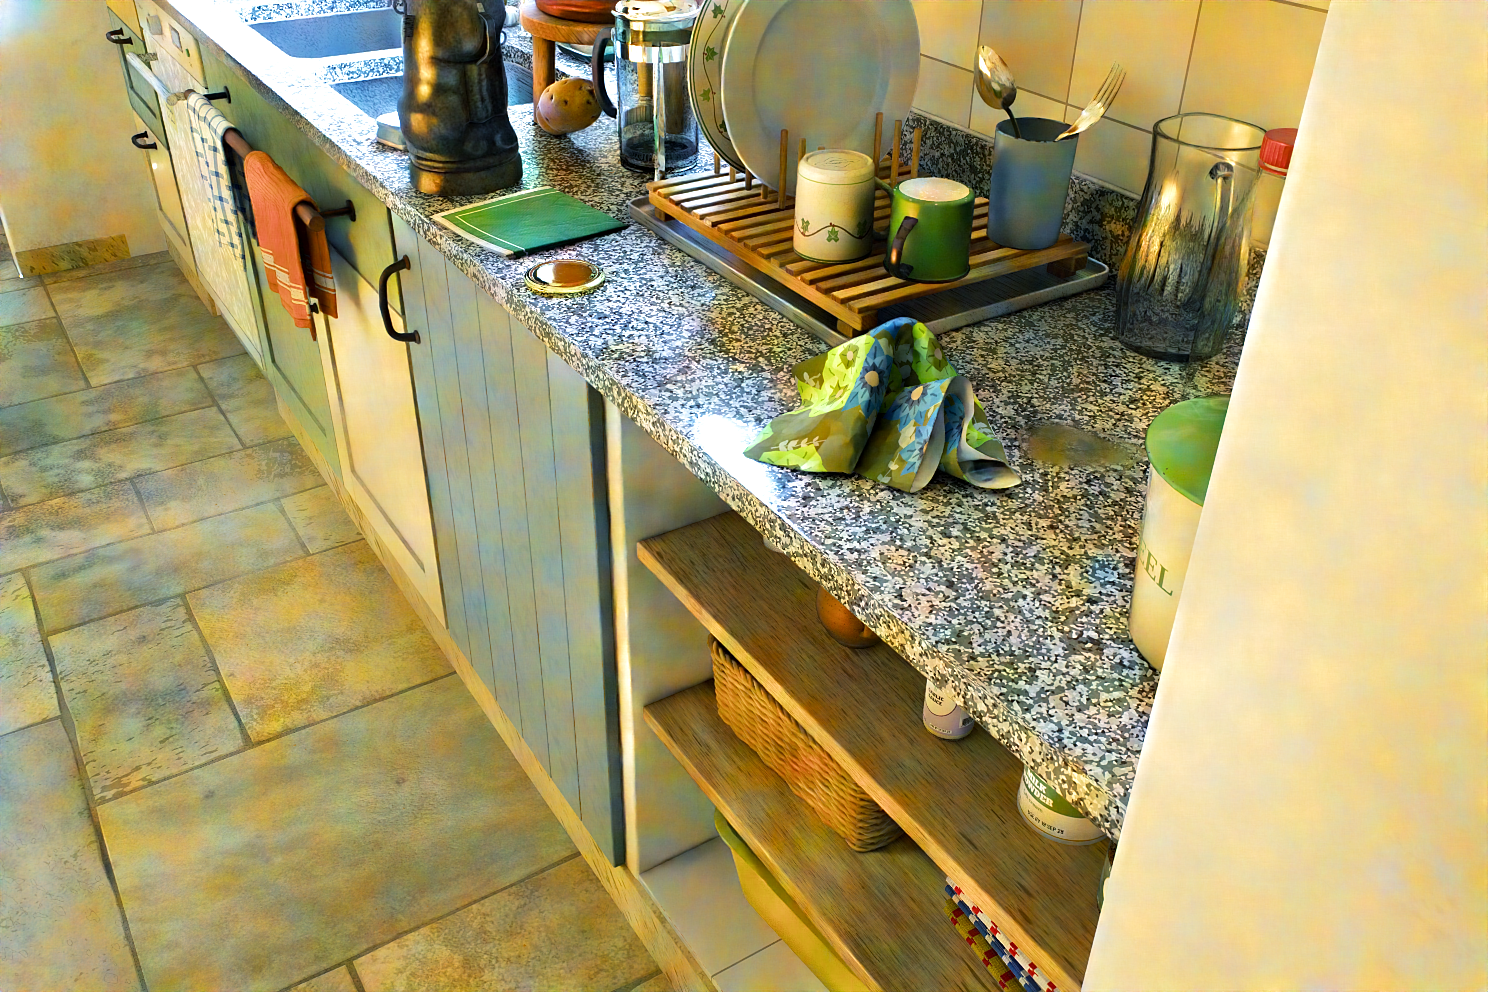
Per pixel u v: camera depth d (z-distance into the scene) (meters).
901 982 1.204
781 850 1.337
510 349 1.454
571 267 1.341
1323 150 0.360
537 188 1.552
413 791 1.939
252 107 2.210
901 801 1.075
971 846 1.035
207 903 1.758
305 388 2.554
